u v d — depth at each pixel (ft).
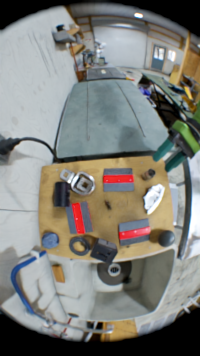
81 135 1.274
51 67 1.105
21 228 0.686
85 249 0.801
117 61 9.553
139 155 1.268
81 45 1.632
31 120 0.960
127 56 8.181
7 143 0.423
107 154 1.167
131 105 1.401
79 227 0.890
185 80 4.644
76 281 0.773
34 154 1.072
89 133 1.269
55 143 1.678
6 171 0.632
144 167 1.043
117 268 1.483
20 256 0.517
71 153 1.193
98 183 1.048
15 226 0.618
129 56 8.099
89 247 0.806
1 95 0.413
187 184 1.002
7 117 0.577
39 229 0.933
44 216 0.984
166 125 4.727
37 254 0.658
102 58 2.444
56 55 1.099
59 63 1.377
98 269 1.523
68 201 0.899
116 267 1.497
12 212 0.633
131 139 1.164
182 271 1.737
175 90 3.421
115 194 0.986
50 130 1.479
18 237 0.604
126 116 1.319
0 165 0.564
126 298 0.823
